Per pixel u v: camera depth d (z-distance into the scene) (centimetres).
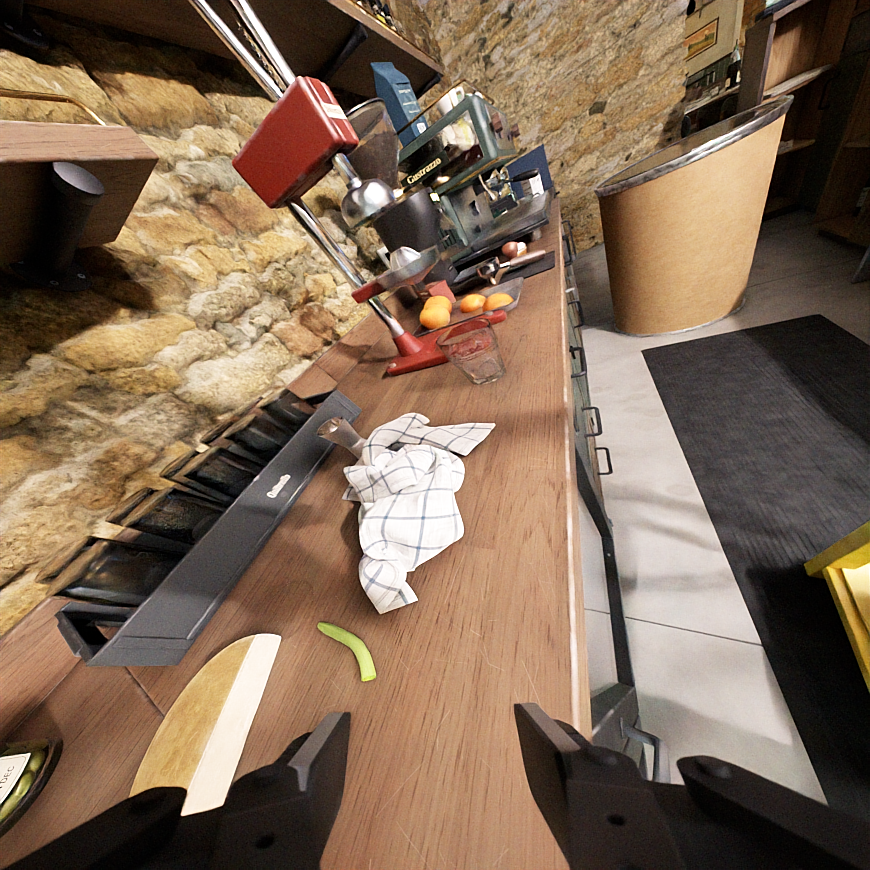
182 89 62.0
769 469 88.1
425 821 14.1
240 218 68.8
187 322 55.8
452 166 88.9
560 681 15.7
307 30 73.4
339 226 96.8
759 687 59.9
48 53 47.0
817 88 159.8
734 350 128.0
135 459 46.6
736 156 98.8
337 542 31.6
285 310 73.8
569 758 6.3
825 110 155.0
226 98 71.2
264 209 74.3
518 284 71.7
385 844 14.1
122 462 45.1
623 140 254.0
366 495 29.2
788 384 105.4
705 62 660.5
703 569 77.7
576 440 43.9
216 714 20.1
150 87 57.3
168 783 18.1
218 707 20.4
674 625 72.2
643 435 116.6
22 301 40.2
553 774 6.4
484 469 30.1
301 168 37.6
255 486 37.5
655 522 91.2
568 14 208.1
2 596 35.5
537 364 40.9
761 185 107.5
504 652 17.7
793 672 59.2
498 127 81.1
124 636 25.7
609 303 211.8
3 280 39.8
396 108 98.3
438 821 13.9
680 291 136.8
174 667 28.5
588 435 73.8
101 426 44.4
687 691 63.6
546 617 18.1
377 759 16.6
